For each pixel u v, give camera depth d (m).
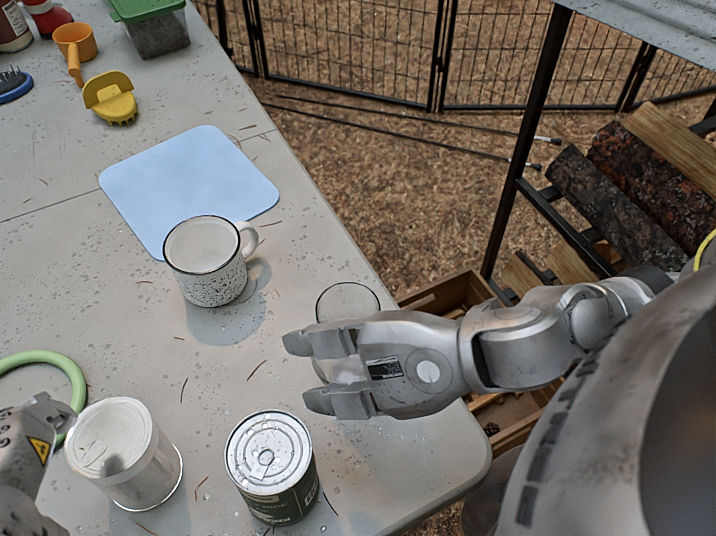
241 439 0.511
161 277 0.750
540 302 0.424
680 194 1.113
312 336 0.484
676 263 1.022
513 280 1.512
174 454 0.584
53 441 0.370
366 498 0.586
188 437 0.624
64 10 1.079
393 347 0.437
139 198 0.829
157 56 1.042
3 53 1.047
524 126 1.138
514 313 0.401
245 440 0.510
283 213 0.816
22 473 0.329
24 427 0.350
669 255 1.031
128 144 0.902
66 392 0.655
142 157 0.880
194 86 0.989
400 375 0.441
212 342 0.693
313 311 0.719
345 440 0.621
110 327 0.706
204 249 0.749
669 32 0.783
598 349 0.313
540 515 0.252
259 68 2.262
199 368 0.673
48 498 0.586
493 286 1.524
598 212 1.131
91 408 0.529
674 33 0.778
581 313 0.410
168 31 1.045
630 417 0.242
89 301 0.729
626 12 0.835
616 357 0.285
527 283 1.475
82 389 0.643
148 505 0.571
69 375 0.654
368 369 0.454
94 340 0.695
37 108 0.956
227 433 0.626
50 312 0.719
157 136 0.913
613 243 1.115
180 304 0.725
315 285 0.742
